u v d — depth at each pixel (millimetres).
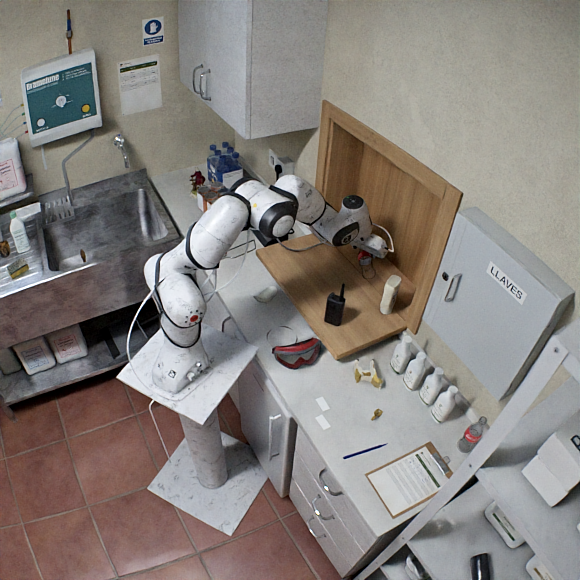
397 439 1363
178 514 1984
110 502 1981
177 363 1366
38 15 1461
